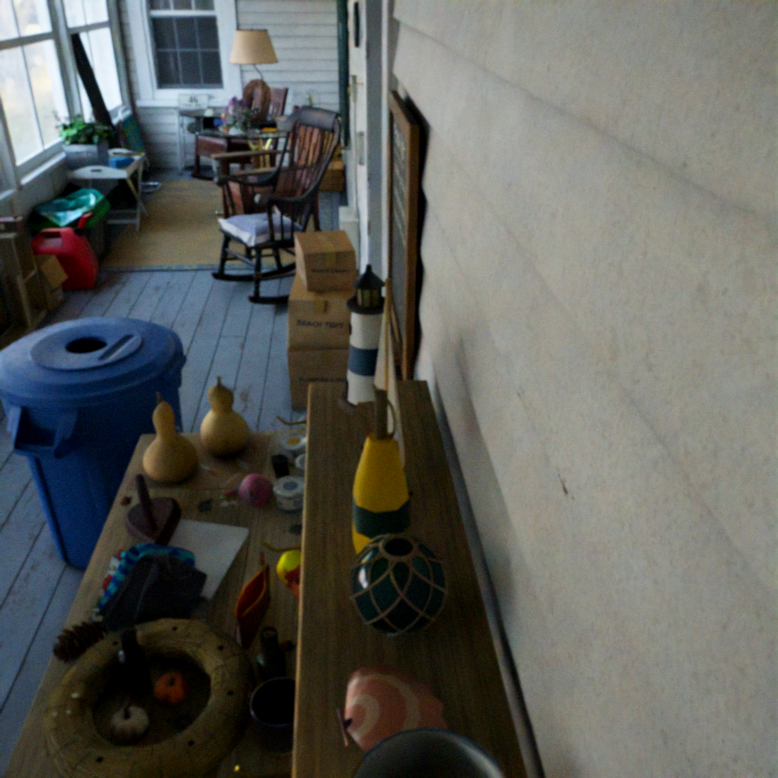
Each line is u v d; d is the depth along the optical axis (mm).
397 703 614
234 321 4424
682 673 324
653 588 355
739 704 284
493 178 671
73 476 2327
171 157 7948
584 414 457
